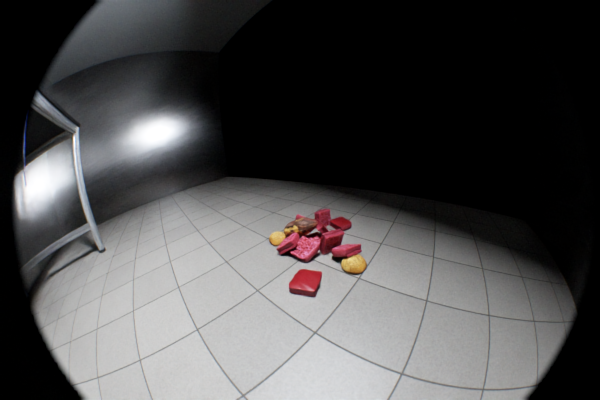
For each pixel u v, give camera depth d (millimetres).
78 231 355
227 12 939
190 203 1340
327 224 735
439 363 150
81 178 360
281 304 369
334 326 299
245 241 669
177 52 1323
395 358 198
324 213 716
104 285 305
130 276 403
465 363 117
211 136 2281
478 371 81
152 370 134
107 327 160
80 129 568
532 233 297
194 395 124
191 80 1720
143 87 1183
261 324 313
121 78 828
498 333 119
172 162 1895
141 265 482
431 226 615
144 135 1457
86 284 252
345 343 256
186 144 2001
